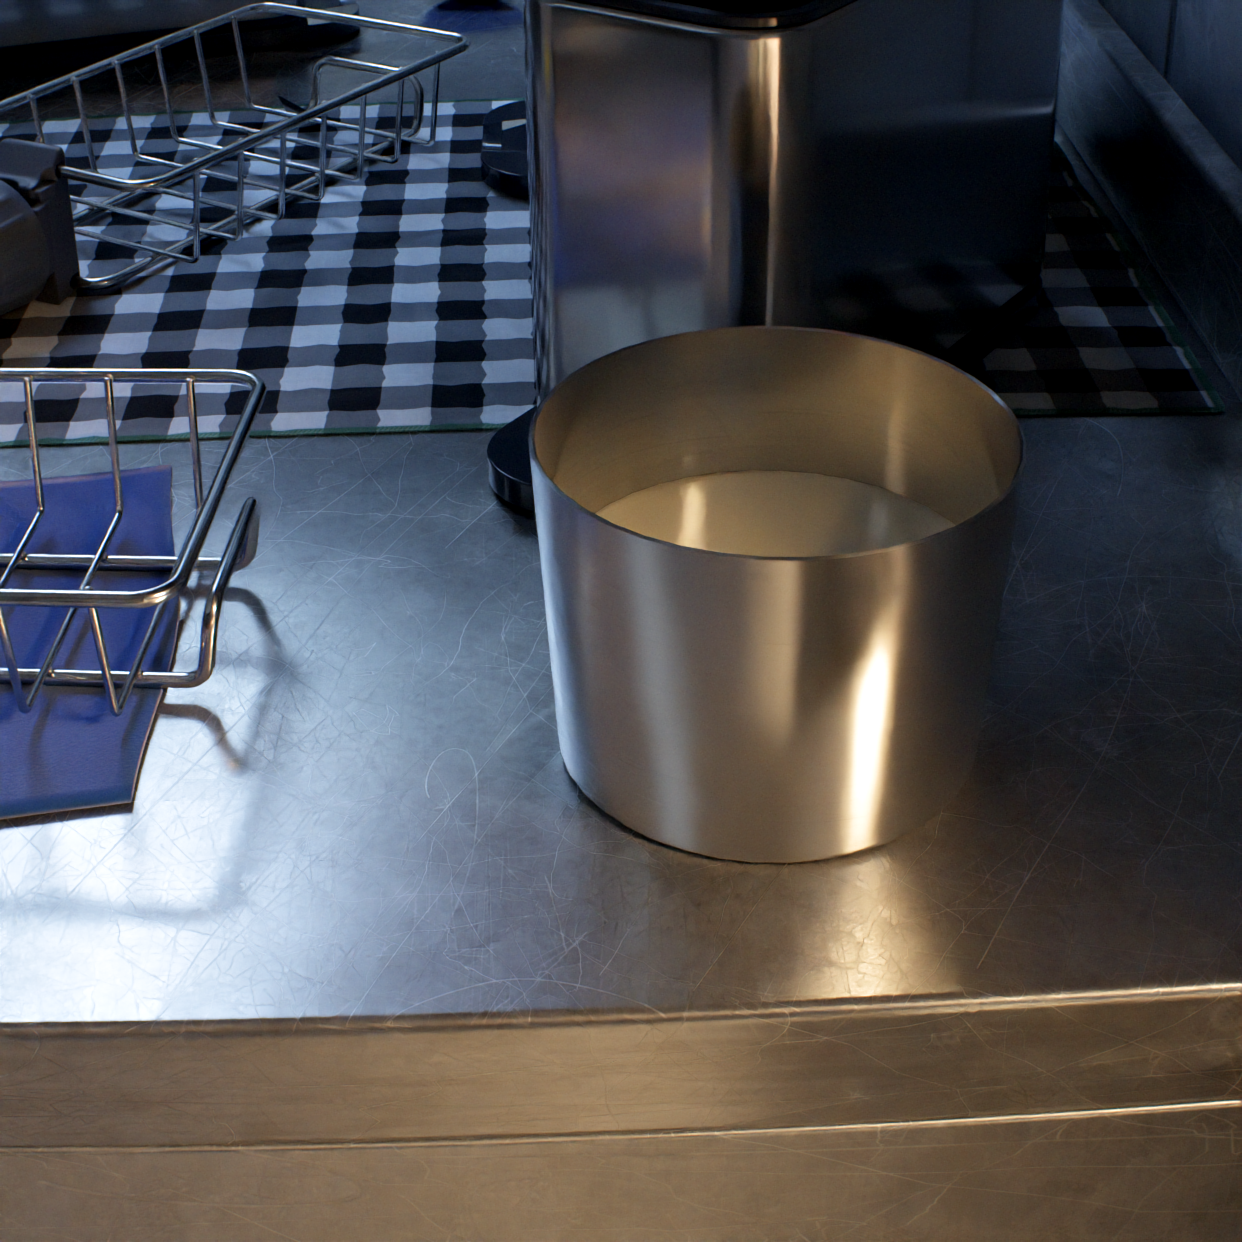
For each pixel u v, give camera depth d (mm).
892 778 504
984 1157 501
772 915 497
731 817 504
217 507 559
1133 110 828
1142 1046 481
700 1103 484
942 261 689
